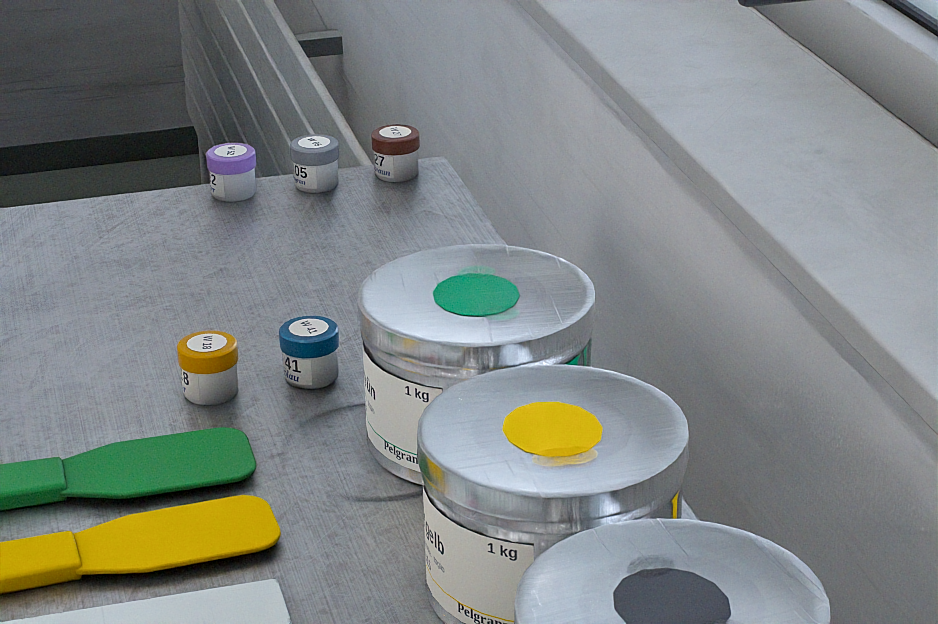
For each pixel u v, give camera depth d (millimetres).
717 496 1444
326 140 1499
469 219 1447
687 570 874
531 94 1785
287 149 2531
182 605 995
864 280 1174
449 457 966
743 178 1318
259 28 2632
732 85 1478
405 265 1164
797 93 1460
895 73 1463
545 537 941
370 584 1030
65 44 3875
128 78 3935
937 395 1048
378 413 1123
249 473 1119
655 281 1517
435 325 1093
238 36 2845
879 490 1168
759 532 1370
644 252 1534
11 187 3896
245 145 1494
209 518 1075
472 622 979
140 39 3909
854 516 1208
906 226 1243
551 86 1721
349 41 2599
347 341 1278
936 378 1064
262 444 1162
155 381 1234
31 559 1035
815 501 1265
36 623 984
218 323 1305
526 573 872
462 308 1111
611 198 1597
